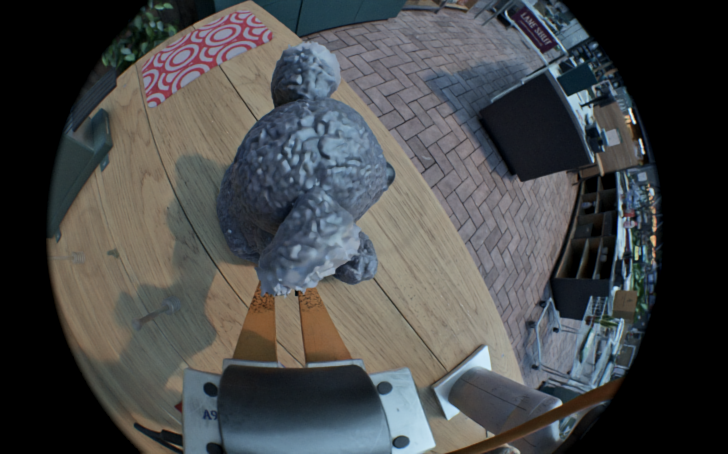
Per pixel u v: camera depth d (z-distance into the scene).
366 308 0.294
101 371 0.144
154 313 0.163
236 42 0.258
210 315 0.239
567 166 1.043
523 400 0.181
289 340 0.265
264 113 0.274
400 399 0.070
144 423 0.157
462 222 1.433
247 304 0.255
